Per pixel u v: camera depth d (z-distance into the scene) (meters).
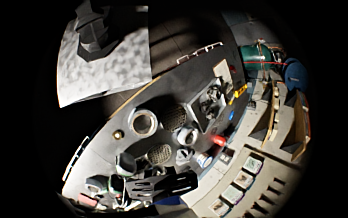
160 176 0.134
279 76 0.694
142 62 0.317
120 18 0.185
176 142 0.464
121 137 0.304
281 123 0.410
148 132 0.324
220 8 1.362
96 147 0.251
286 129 0.335
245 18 1.087
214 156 0.674
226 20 1.713
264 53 0.639
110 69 0.256
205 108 0.463
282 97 0.519
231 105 0.729
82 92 0.209
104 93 0.767
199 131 0.544
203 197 0.424
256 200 0.181
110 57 0.241
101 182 0.265
